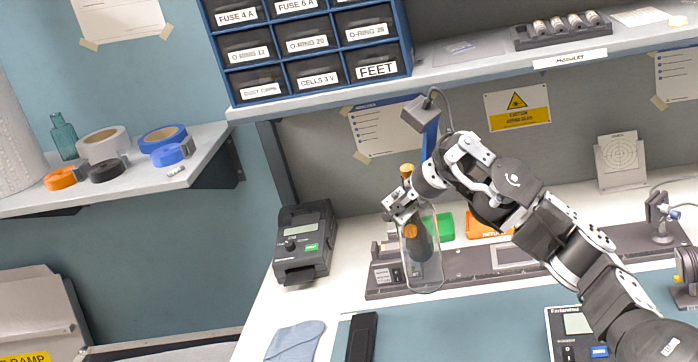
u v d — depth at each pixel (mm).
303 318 1276
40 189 1383
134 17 1478
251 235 1688
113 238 1712
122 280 1763
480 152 844
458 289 1260
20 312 1767
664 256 1213
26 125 1427
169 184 1275
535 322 1131
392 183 1568
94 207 1679
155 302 1786
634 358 620
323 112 1506
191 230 1691
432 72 1208
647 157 1510
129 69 1529
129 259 1736
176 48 1503
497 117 1487
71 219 1696
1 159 1364
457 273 1286
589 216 1400
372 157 1544
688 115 1466
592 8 1384
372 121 1507
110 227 1700
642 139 1437
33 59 1531
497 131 1501
